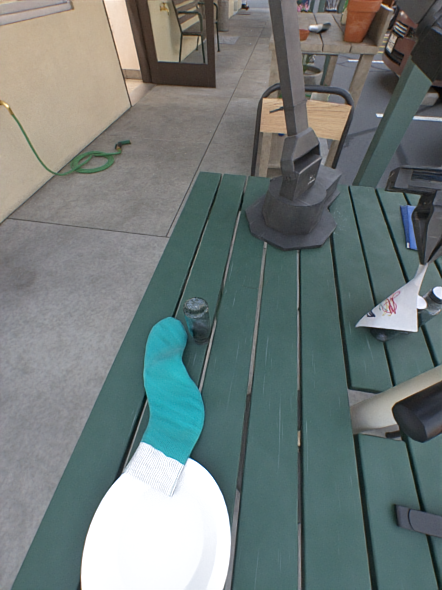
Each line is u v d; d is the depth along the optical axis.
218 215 0.600
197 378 0.367
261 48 5.078
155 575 0.249
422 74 0.860
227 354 0.390
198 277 0.483
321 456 0.311
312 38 1.321
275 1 0.341
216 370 0.375
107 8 3.184
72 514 0.277
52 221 1.728
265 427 0.330
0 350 1.161
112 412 0.339
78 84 2.216
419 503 0.290
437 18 0.259
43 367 1.114
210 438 0.322
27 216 1.759
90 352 1.158
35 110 1.852
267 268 0.499
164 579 0.247
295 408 0.344
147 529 0.269
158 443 0.298
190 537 0.265
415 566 0.255
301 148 0.443
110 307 1.307
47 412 1.005
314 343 0.402
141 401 0.348
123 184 2.014
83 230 1.673
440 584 0.250
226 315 0.432
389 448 0.316
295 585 0.247
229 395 0.353
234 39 5.587
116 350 1.165
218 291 0.464
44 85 1.896
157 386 0.351
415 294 0.325
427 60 0.298
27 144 1.826
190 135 2.576
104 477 0.297
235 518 0.818
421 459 0.310
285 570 0.253
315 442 0.320
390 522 0.275
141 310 0.437
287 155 0.443
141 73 3.539
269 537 0.267
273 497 0.287
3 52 1.588
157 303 0.447
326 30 1.471
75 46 2.129
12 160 1.735
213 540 0.258
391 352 0.394
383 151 1.072
